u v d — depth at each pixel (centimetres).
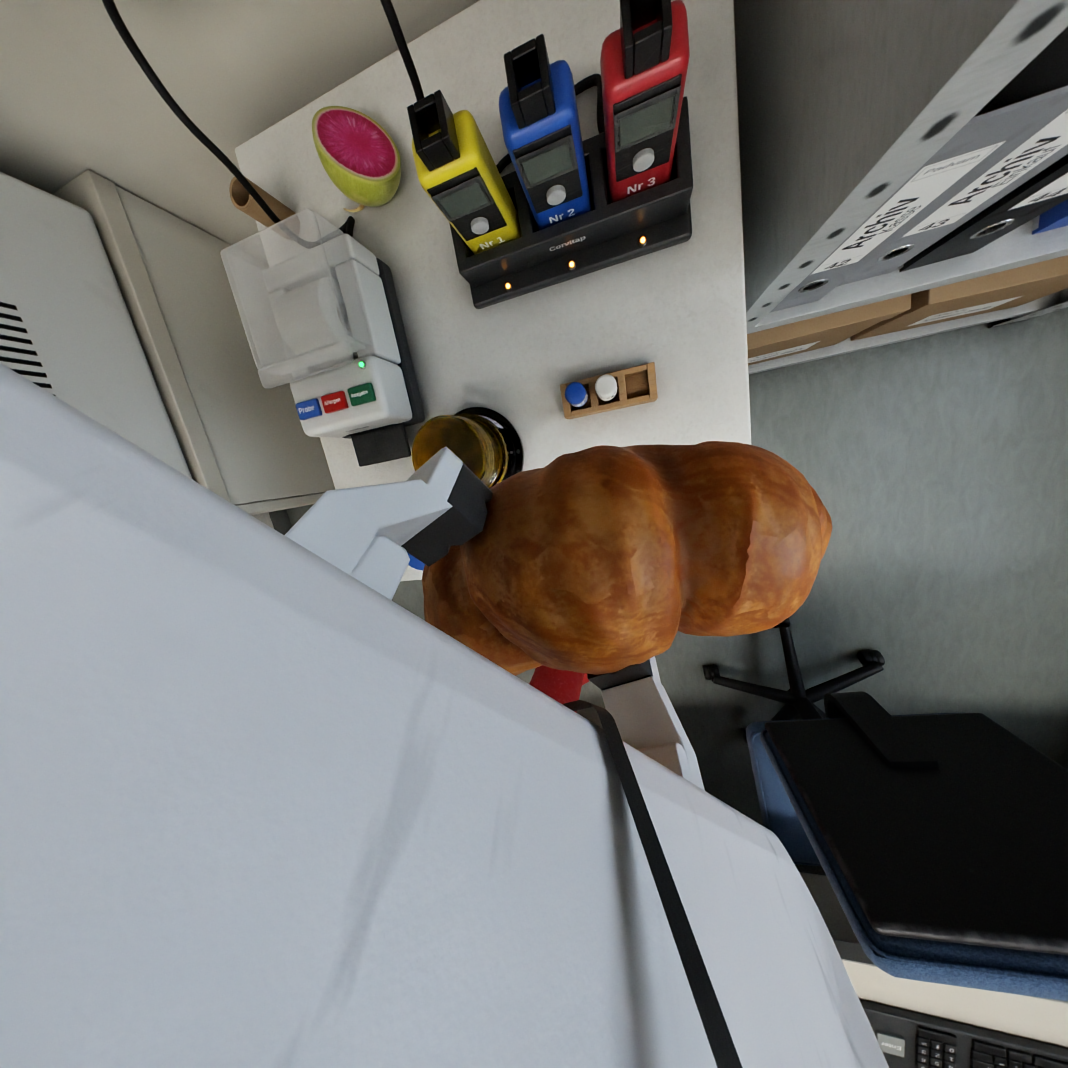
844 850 53.0
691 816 6.3
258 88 39.6
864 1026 7.5
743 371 35.1
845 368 99.4
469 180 25.7
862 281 48.2
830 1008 7.3
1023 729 111.0
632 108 22.4
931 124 18.8
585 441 40.6
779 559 6.4
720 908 5.7
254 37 35.3
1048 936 40.0
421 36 34.8
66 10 31.3
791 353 89.5
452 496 6.7
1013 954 40.8
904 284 47.2
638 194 29.7
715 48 29.8
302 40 36.2
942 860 48.9
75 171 44.9
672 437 38.2
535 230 33.6
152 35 33.9
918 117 18.2
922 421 98.1
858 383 99.5
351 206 39.7
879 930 44.3
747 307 43.6
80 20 32.1
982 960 41.2
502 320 39.6
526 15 32.4
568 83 22.1
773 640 123.3
